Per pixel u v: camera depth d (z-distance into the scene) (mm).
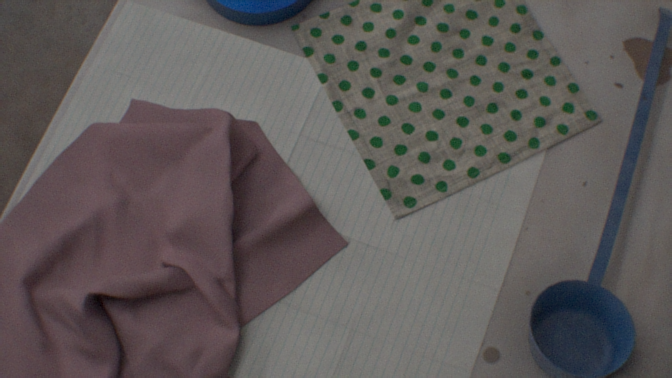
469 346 808
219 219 813
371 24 926
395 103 893
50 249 824
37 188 861
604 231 809
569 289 801
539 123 885
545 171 869
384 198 858
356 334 813
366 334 813
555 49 917
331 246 841
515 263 836
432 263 836
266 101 896
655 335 811
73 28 1802
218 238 811
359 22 927
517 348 808
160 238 844
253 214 849
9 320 812
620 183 827
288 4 908
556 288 796
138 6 936
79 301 774
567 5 936
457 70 906
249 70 908
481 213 853
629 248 841
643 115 854
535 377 798
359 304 823
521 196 859
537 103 893
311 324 816
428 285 829
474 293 826
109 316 806
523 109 891
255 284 828
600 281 798
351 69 907
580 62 912
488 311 820
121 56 915
